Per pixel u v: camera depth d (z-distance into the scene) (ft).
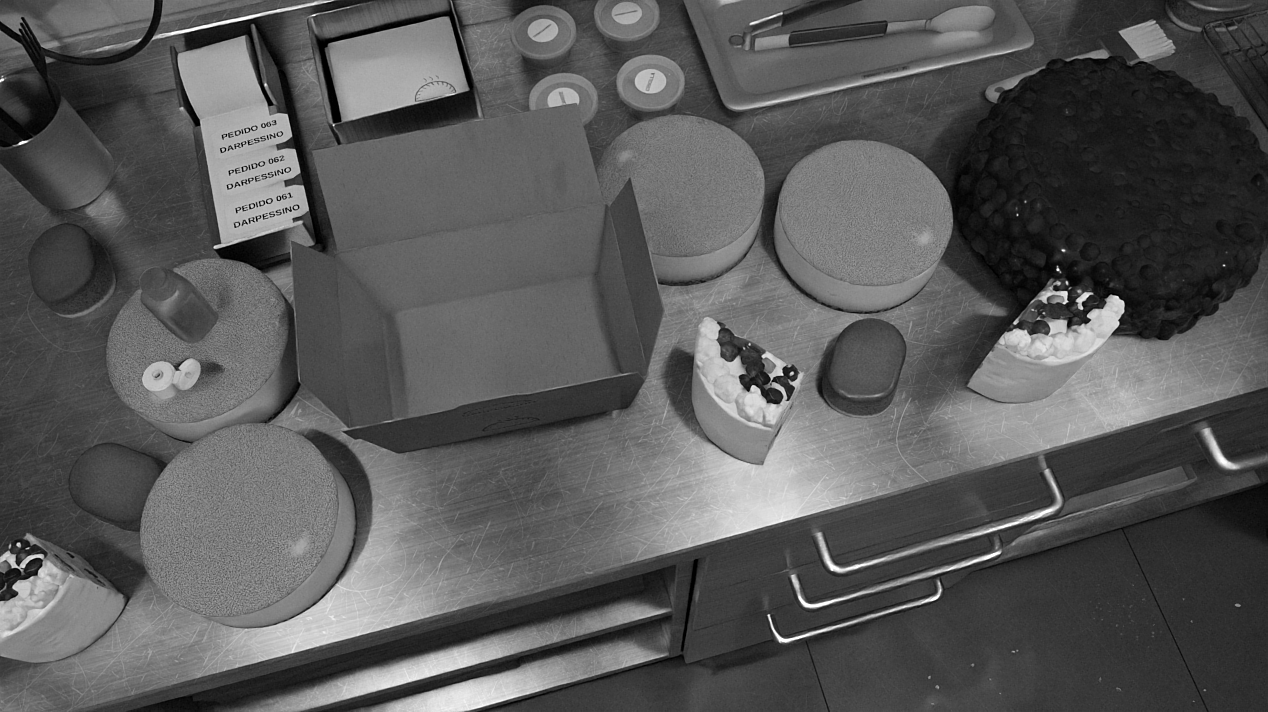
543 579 2.441
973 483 2.728
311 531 2.326
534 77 3.122
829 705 5.097
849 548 3.107
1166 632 5.241
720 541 2.486
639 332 2.400
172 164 2.987
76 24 2.874
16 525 2.503
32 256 2.726
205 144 2.815
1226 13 3.118
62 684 2.334
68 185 2.829
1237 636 5.228
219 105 2.835
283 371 2.554
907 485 2.540
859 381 2.544
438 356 2.697
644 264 2.320
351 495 2.511
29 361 2.704
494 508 2.519
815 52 3.149
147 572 2.450
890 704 5.097
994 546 3.308
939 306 2.763
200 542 2.315
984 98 3.079
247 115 2.858
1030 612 5.293
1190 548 5.436
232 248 2.695
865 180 2.747
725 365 2.354
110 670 2.348
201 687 2.406
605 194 2.731
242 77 2.814
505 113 3.061
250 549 2.307
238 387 2.486
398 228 2.501
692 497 2.529
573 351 2.701
